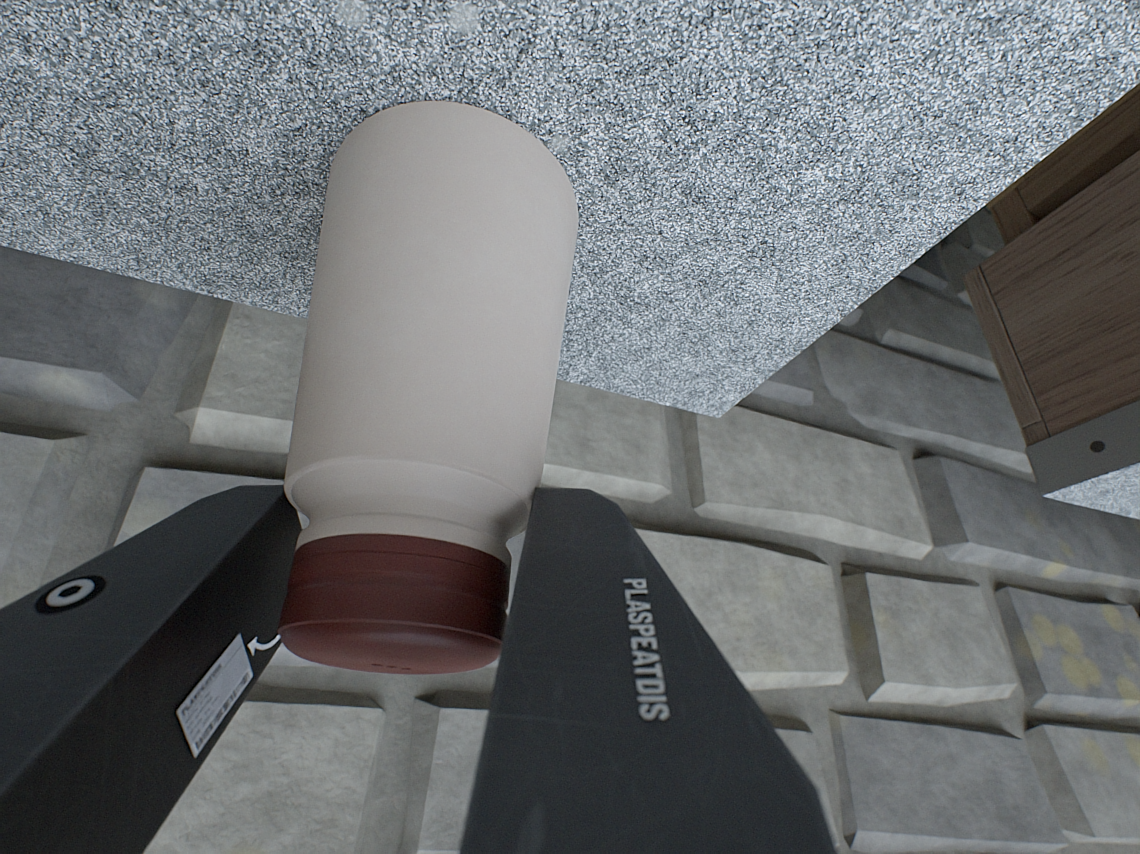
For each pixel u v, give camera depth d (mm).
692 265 169
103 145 138
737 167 141
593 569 90
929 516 644
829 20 112
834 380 683
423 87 125
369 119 128
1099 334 298
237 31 116
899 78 122
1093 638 632
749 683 468
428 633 89
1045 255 330
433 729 366
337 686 367
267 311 436
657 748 63
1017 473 748
